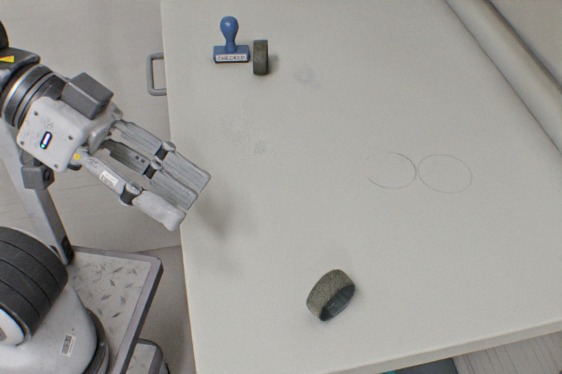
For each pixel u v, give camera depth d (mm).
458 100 874
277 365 566
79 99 499
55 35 1186
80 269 944
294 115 823
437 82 902
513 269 664
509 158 793
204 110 819
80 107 502
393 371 1048
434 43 979
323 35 972
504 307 628
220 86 859
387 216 706
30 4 1121
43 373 714
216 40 943
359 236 682
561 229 711
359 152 780
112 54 1257
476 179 760
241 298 615
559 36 791
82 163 506
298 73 893
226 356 568
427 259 666
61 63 1237
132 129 555
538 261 674
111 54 1256
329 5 1043
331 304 614
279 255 656
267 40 865
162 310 1614
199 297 612
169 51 914
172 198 586
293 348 579
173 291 1659
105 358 821
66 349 739
